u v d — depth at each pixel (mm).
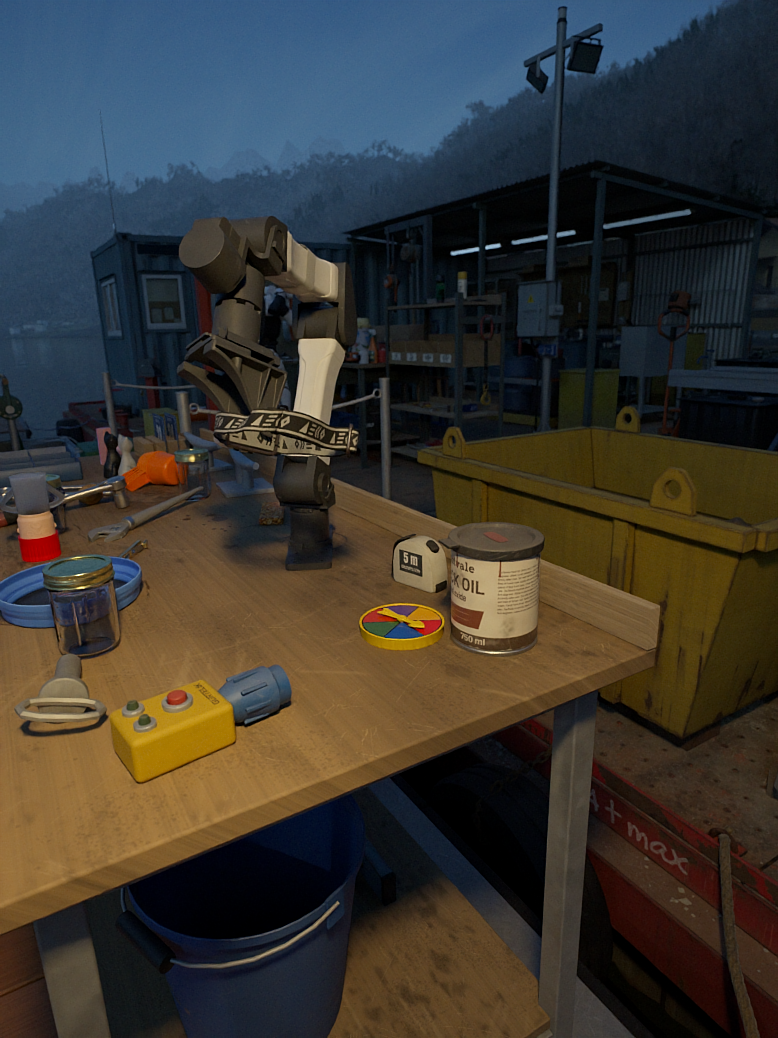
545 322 6351
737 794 1660
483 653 716
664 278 8765
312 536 1042
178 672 698
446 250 11101
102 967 972
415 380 5823
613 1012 1156
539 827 1617
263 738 581
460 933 1012
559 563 1996
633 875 1549
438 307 5026
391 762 562
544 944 868
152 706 562
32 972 1244
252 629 794
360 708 623
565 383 7174
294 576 961
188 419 2181
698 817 1587
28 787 526
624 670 703
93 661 726
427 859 1153
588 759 776
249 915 1008
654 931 1491
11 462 1727
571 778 769
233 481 1533
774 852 1477
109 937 1020
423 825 1582
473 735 606
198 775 535
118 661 725
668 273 8694
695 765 1771
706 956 1377
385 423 2573
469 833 2074
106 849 461
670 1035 1626
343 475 5369
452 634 750
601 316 9626
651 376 8017
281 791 514
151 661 723
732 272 7975
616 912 1587
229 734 566
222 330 742
